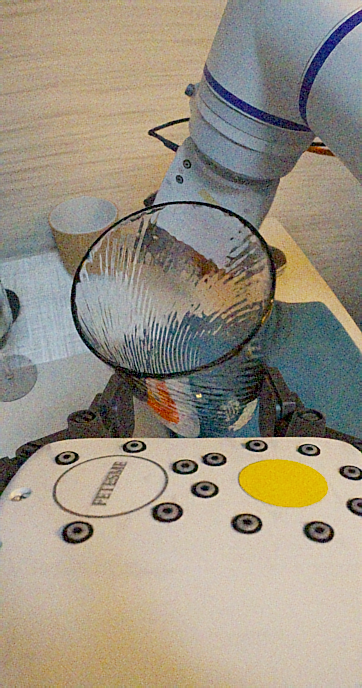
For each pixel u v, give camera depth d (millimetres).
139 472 96
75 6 405
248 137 258
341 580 62
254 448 107
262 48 200
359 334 610
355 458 102
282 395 152
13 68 443
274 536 72
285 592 59
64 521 78
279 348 534
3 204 597
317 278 682
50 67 460
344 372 516
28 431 475
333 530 73
